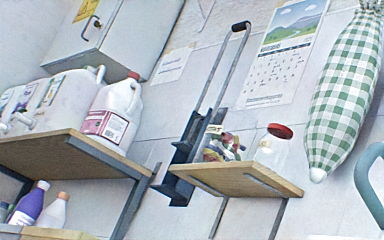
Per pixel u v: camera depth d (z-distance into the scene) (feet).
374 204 4.414
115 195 8.476
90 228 8.520
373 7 5.957
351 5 6.911
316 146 5.471
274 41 7.572
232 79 7.831
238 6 8.653
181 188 7.165
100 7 9.646
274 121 6.841
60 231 5.214
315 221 5.721
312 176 5.487
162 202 7.605
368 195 4.390
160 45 9.567
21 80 10.567
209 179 6.412
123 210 7.778
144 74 9.393
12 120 9.075
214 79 8.130
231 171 5.963
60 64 9.959
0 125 8.926
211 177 6.331
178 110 8.390
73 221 8.954
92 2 10.011
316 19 7.189
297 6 7.588
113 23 9.169
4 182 10.322
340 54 5.764
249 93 7.414
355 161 5.731
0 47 10.412
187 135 7.597
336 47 5.825
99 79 8.533
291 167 6.294
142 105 8.334
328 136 5.438
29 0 10.718
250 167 5.690
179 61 9.022
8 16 10.511
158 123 8.598
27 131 8.449
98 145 7.583
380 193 5.355
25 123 8.313
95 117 7.953
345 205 5.563
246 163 5.742
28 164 9.491
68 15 10.554
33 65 10.691
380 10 5.993
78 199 9.171
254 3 8.391
